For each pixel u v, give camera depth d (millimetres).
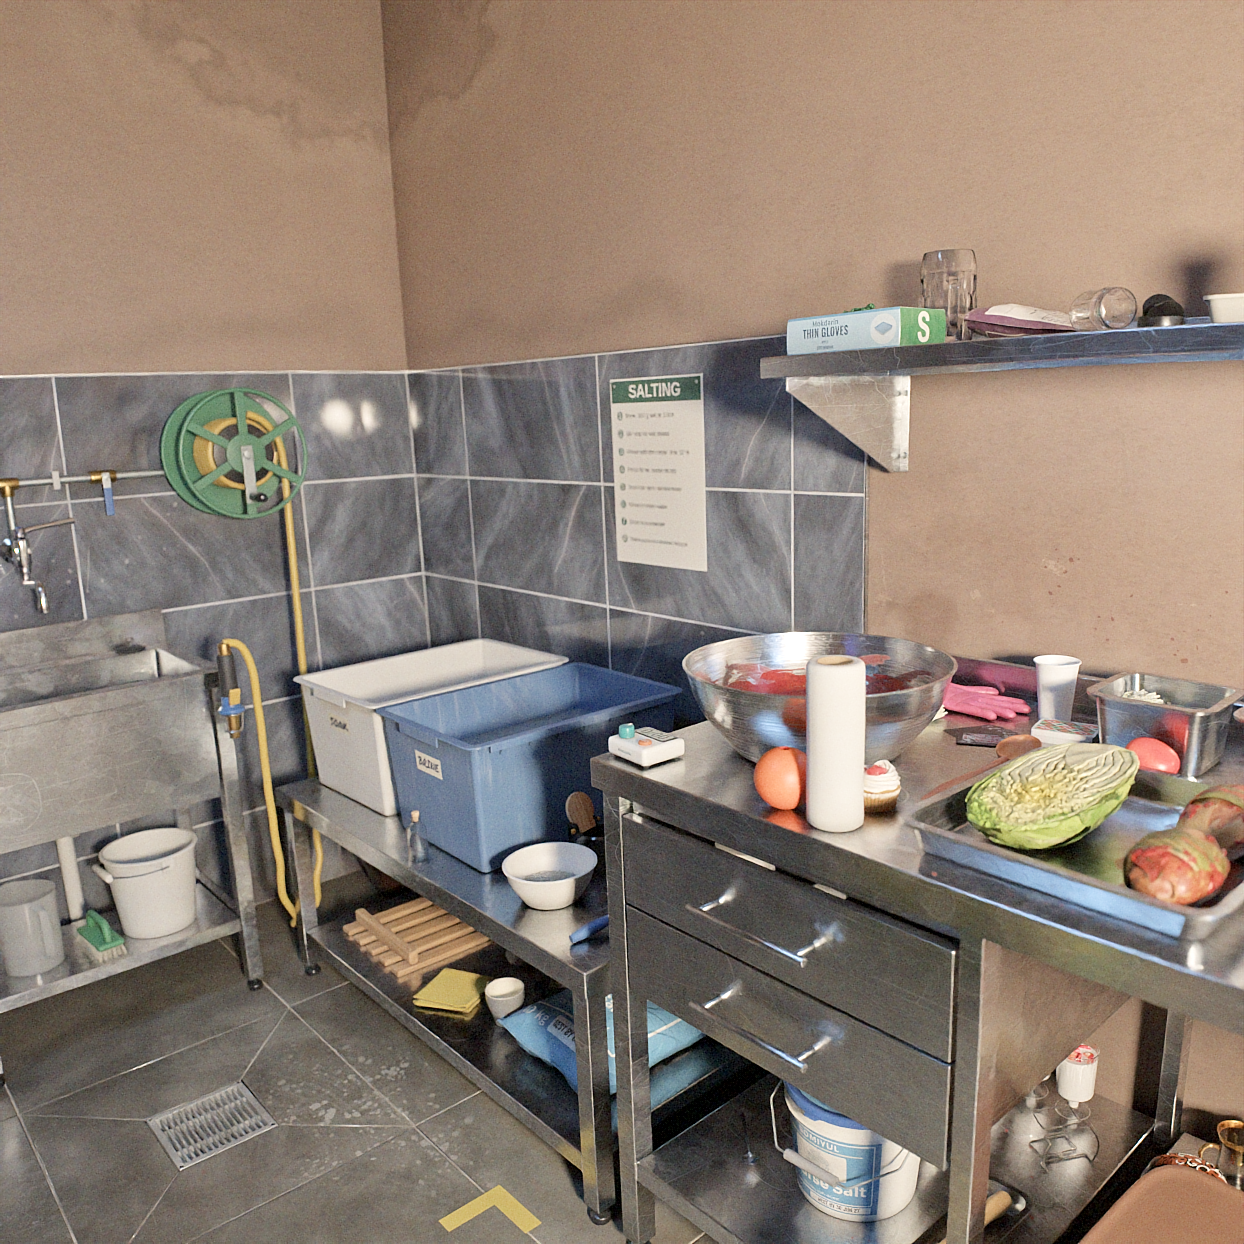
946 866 1138
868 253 1862
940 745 1535
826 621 2060
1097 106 1520
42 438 2479
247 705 2914
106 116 2479
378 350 3050
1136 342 1209
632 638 2524
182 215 2634
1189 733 1346
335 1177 1903
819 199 1920
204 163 2652
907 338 1507
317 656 3036
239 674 2887
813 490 2030
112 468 2597
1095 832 1209
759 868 1332
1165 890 982
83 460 2549
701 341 2187
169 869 2386
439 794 2075
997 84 1629
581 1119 1742
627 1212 1685
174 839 2554
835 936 1242
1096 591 1653
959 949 1124
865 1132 1448
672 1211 1798
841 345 1574
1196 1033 1642
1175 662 1578
